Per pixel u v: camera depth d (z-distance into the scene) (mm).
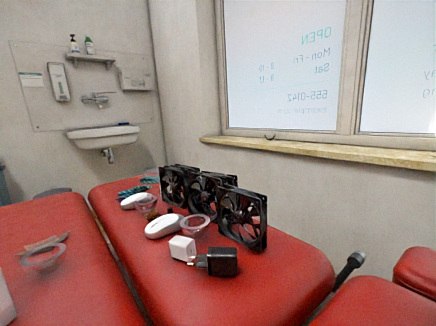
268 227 544
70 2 1735
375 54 949
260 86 1469
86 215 691
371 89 984
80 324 315
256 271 396
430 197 754
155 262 440
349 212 978
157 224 532
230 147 1542
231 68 1649
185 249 415
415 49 850
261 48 1401
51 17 1681
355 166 920
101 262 456
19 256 481
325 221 1079
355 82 1005
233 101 1704
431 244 778
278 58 1320
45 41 1681
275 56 1333
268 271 394
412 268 381
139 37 2084
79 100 1866
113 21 1933
